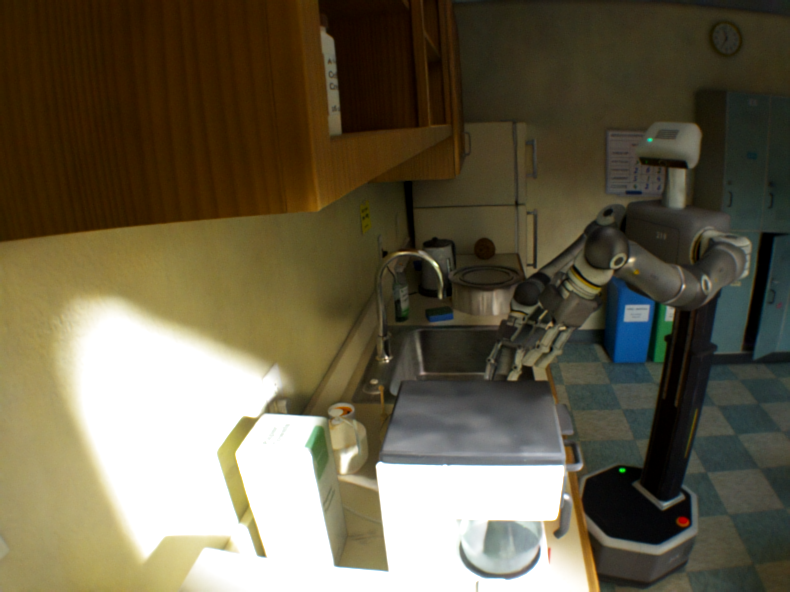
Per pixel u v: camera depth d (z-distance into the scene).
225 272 0.791
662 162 1.200
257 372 0.905
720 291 2.822
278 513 0.735
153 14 0.246
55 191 0.298
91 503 0.465
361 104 0.910
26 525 0.373
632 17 2.743
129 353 0.551
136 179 0.285
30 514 0.380
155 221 0.294
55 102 0.274
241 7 0.239
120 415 0.528
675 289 0.835
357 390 1.403
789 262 2.676
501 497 0.613
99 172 0.288
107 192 0.292
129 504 0.529
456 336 1.769
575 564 0.769
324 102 0.283
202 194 0.282
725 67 2.733
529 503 0.611
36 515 0.387
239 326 0.839
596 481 1.840
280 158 0.268
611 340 3.300
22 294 0.393
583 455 2.385
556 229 3.351
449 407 0.704
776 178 2.538
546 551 0.763
